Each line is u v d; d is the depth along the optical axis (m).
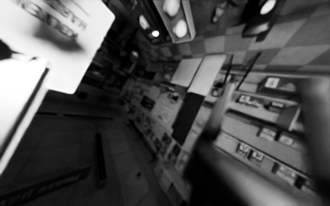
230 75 1.445
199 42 1.263
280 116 1.086
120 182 1.494
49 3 0.214
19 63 0.227
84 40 0.280
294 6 0.186
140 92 3.708
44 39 0.227
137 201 1.361
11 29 0.192
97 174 1.436
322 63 0.812
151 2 0.317
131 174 1.719
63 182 0.851
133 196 1.397
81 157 1.569
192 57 1.673
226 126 1.440
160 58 2.403
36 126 1.704
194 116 1.250
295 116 0.879
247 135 1.251
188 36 0.380
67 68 0.275
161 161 1.969
